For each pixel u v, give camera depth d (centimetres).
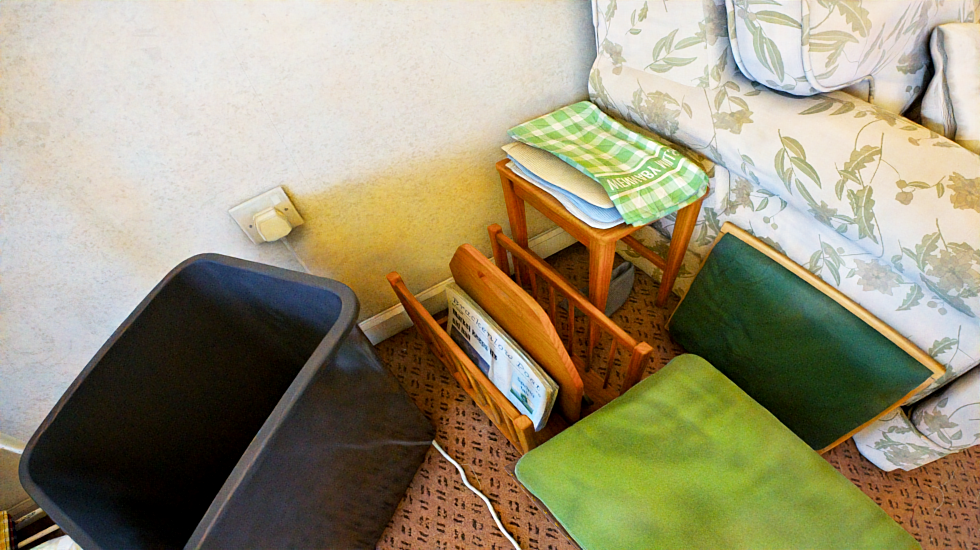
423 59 59.7
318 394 44.3
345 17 49.3
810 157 48.7
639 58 62.4
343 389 48.6
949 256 39.2
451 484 78.6
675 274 87.5
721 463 43.4
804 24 37.4
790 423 70.3
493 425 85.6
